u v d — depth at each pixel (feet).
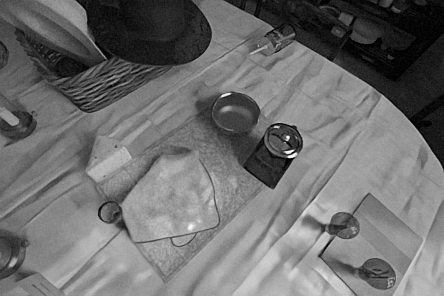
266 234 1.732
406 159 2.138
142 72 2.249
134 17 1.786
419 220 1.843
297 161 2.063
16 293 1.439
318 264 1.642
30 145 1.990
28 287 1.359
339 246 1.699
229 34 2.932
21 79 2.375
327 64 2.751
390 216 1.835
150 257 1.596
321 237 1.740
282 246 1.694
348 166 2.066
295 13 7.705
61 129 2.090
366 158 2.119
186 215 1.680
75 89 1.832
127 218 1.587
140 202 1.719
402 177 2.038
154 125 2.168
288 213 1.822
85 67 2.471
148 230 1.651
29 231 1.636
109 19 1.899
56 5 1.619
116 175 1.886
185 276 1.560
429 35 5.073
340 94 2.516
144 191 1.784
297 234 1.743
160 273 1.549
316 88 2.539
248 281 1.566
